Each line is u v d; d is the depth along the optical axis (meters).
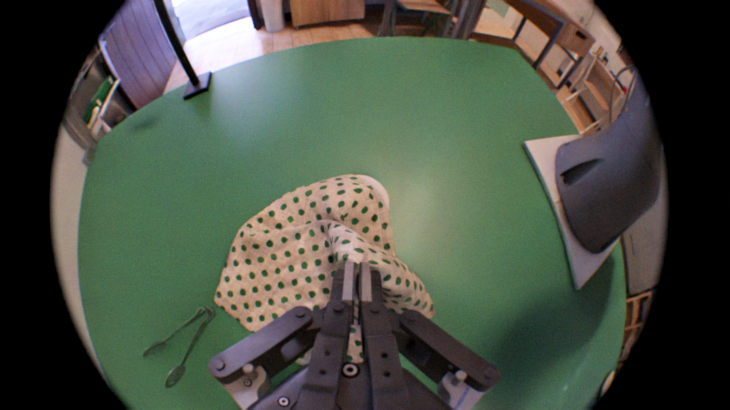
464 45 0.448
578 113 1.610
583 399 0.154
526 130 0.359
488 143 0.337
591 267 0.258
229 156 0.303
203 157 0.301
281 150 0.309
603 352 0.197
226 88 0.354
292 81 0.360
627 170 0.158
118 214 0.257
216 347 0.213
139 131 0.318
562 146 0.324
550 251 0.278
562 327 0.234
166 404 0.155
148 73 1.057
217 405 0.180
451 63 0.408
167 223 0.262
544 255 0.276
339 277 0.137
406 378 0.073
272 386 0.204
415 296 0.211
